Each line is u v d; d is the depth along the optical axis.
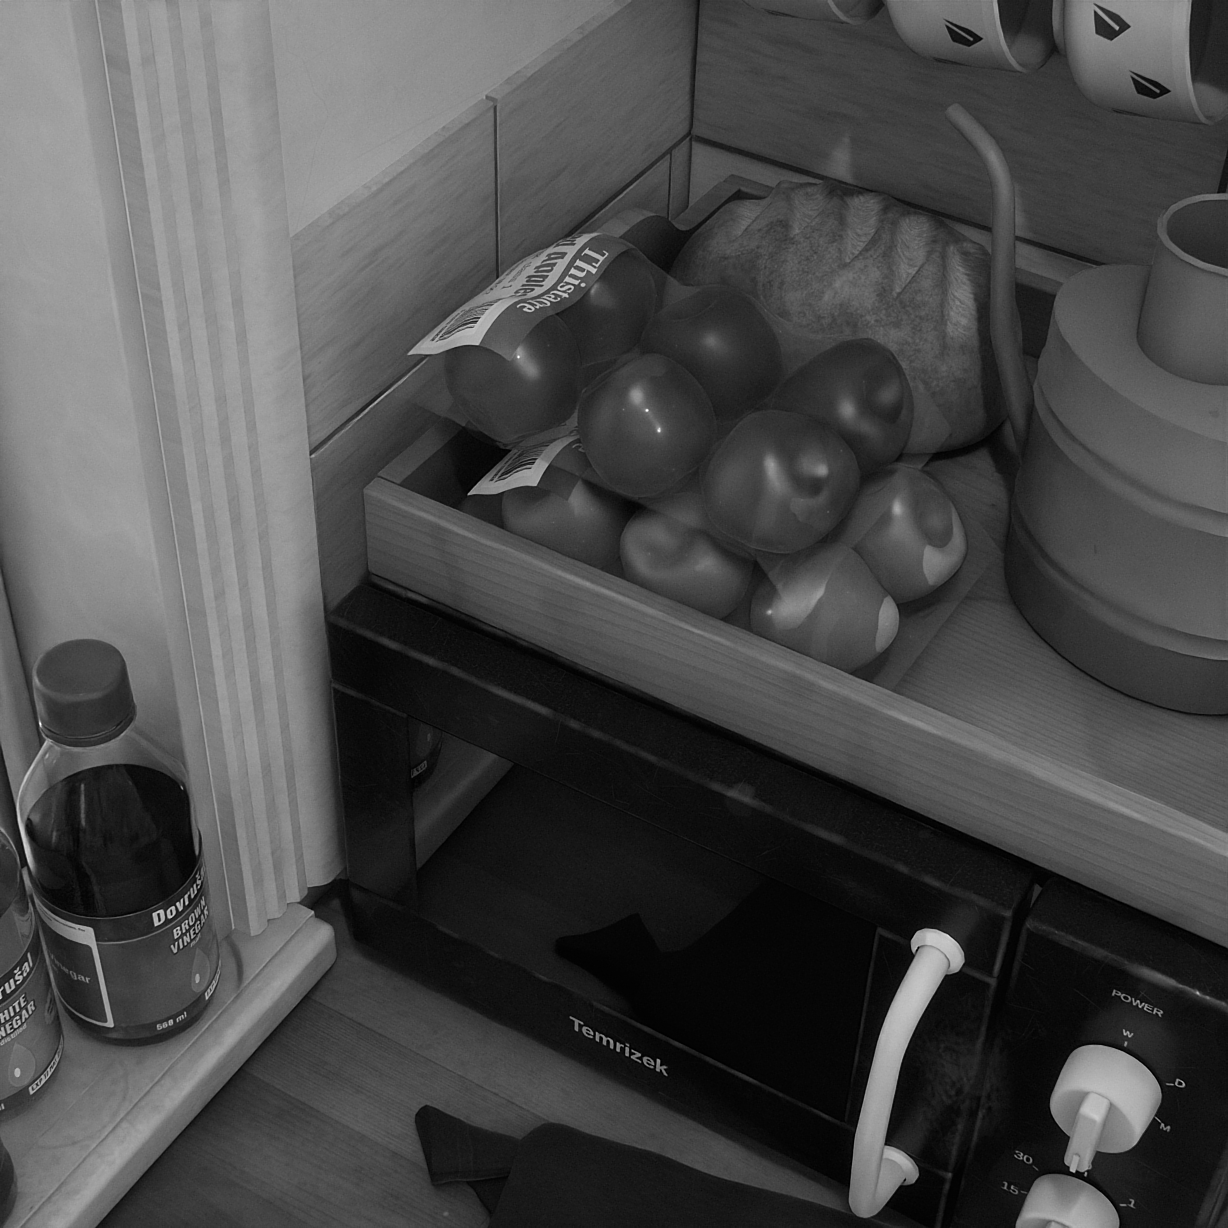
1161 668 0.818
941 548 0.845
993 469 0.942
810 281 0.916
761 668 0.795
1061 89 0.963
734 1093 0.922
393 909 0.978
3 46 0.696
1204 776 0.805
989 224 1.024
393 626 0.869
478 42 0.890
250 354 0.805
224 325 0.784
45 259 0.750
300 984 0.984
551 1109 0.963
